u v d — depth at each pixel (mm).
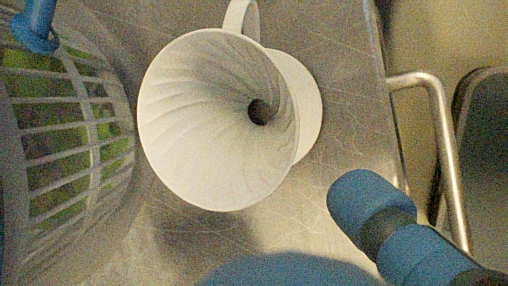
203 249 317
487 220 795
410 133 1061
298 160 260
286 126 202
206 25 280
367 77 243
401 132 1070
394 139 260
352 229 120
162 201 325
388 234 108
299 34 255
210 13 277
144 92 214
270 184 195
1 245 155
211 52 207
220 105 249
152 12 296
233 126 256
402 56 1035
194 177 224
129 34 308
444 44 991
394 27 1030
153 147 222
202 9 279
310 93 248
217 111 249
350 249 267
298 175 273
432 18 991
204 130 243
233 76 229
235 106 257
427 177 1064
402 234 103
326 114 257
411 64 1030
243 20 191
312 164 267
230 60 214
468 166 791
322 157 263
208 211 308
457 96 864
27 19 178
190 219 317
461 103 781
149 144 220
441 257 93
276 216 285
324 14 246
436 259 93
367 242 112
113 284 366
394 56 1043
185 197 214
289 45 259
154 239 336
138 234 343
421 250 97
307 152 257
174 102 228
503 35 938
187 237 321
